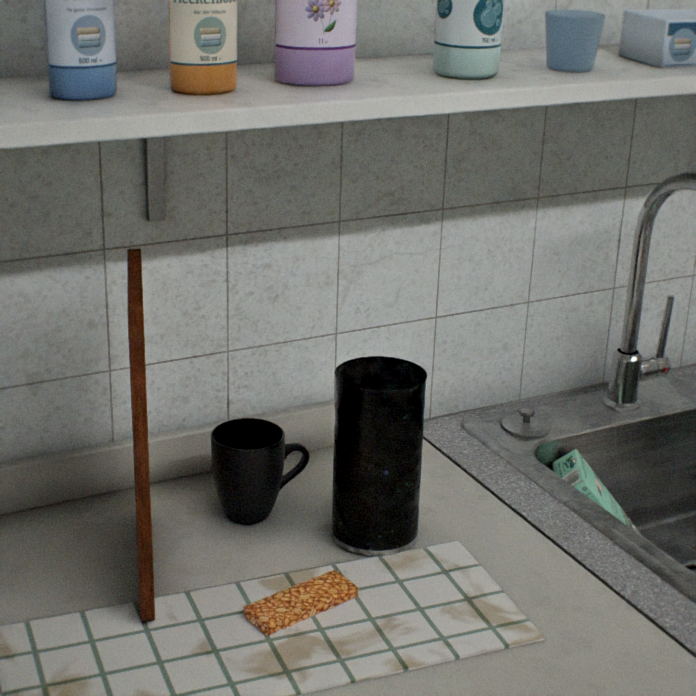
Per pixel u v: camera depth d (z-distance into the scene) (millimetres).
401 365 1406
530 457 1622
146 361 1490
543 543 1430
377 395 1319
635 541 1436
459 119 1575
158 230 1437
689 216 1820
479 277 1679
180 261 1464
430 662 1212
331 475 1565
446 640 1246
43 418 1453
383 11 1471
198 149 1424
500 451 1632
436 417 1731
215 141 1430
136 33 1343
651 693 1184
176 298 1478
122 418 1502
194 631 1248
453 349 1702
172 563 1366
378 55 1489
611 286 1797
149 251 1441
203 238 1467
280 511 1478
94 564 1359
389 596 1316
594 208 1730
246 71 1367
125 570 1350
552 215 1700
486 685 1187
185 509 1475
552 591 1339
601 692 1183
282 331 1564
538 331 1763
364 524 1377
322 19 1270
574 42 1615
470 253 1658
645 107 1709
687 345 1914
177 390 1524
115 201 1400
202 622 1262
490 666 1215
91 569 1350
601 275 1781
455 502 1511
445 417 1731
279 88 1283
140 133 1150
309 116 1224
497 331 1728
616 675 1208
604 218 1745
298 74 1290
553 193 1687
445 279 1654
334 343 1607
